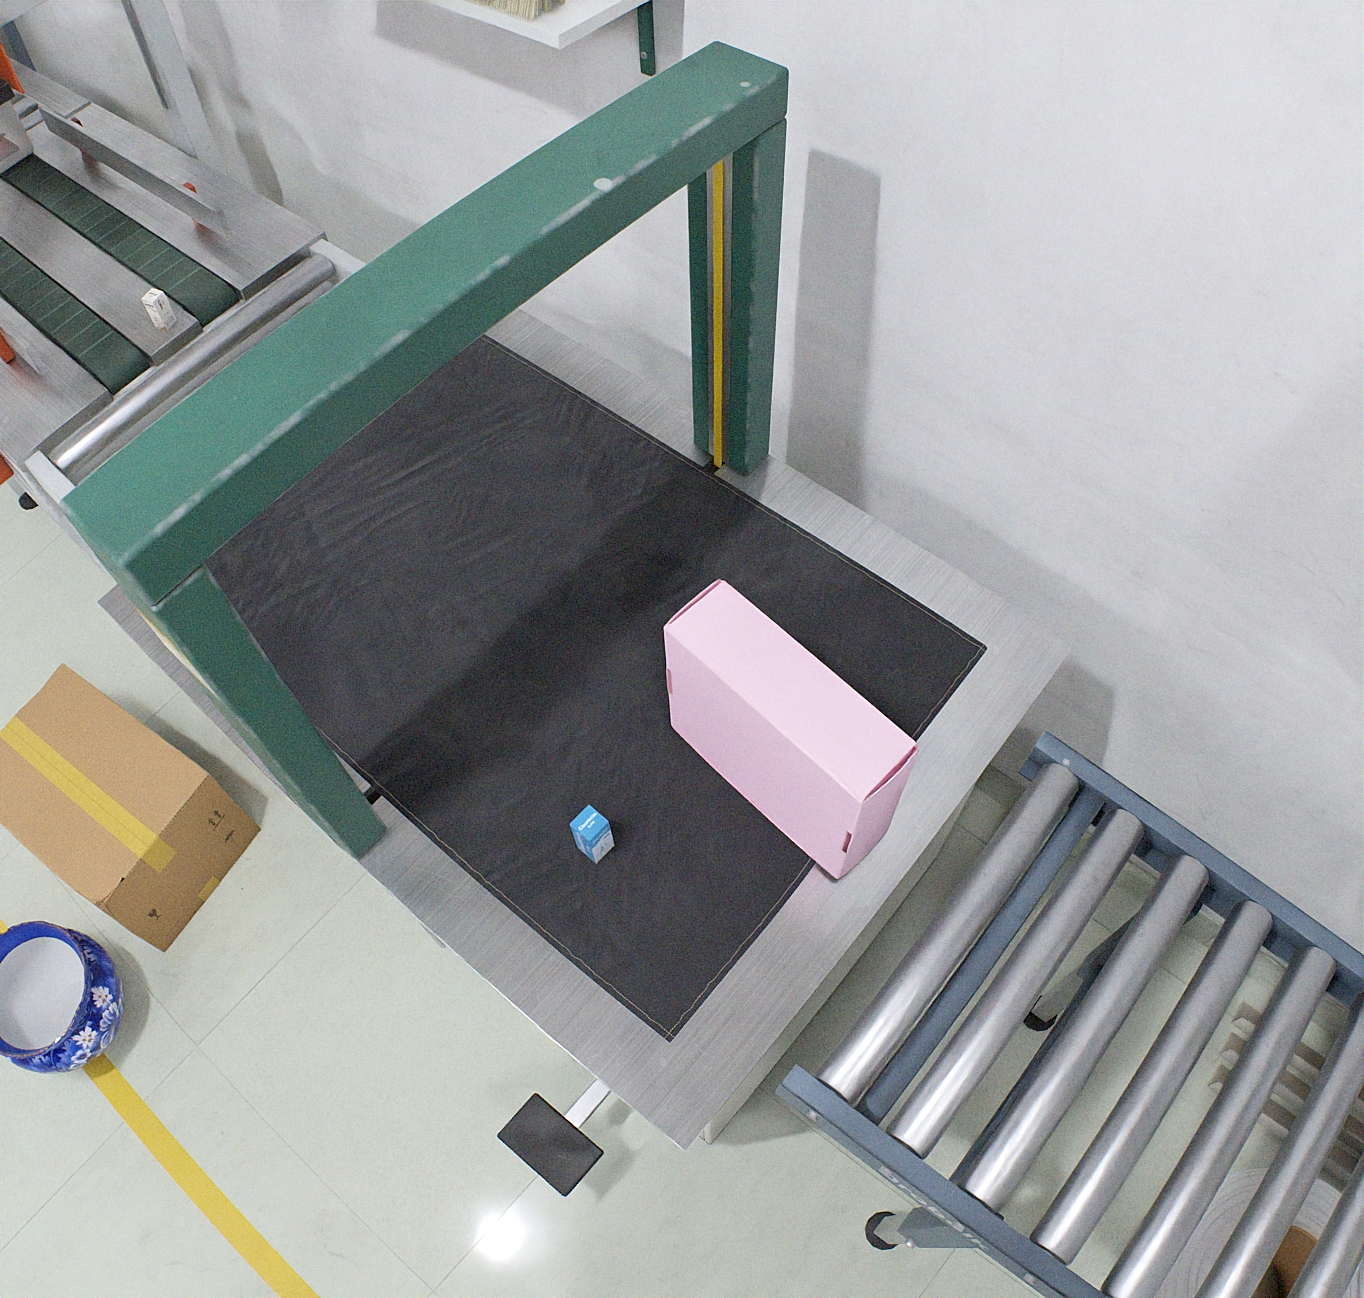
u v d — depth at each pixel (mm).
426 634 1268
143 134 1868
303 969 1836
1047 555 1426
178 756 1765
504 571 1312
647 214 1470
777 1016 1046
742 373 1229
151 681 2138
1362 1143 1593
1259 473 1090
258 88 1916
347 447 1420
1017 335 1192
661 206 1438
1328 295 892
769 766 1039
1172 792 1599
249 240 1670
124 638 2193
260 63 1842
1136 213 974
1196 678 1387
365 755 1189
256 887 1914
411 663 1248
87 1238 1583
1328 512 1058
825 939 1083
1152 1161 1644
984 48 951
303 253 1665
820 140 1173
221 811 1826
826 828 1029
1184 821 1629
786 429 1623
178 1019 1785
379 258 789
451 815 1152
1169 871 1134
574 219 818
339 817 1046
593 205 826
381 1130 1696
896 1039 1047
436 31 1458
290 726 898
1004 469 1366
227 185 1757
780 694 978
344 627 1275
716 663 995
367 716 1214
